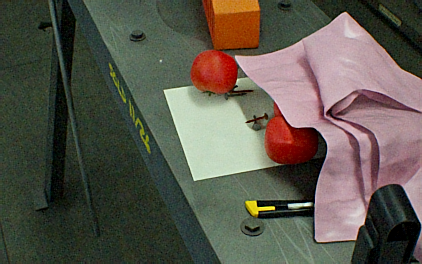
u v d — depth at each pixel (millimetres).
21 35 2621
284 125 730
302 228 690
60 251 1768
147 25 1004
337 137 667
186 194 729
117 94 1046
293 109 741
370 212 575
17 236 1807
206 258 760
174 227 1836
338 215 683
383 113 731
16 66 2450
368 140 669
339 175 681
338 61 757
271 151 738
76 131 1653
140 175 1996
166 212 1880
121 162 2040
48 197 1900
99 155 2065
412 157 693
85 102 2274
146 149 932
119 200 1916
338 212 684
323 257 660
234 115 833
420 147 695
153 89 877
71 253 1763
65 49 1591
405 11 2565
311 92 770
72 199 1919
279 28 995
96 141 2116
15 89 2337
